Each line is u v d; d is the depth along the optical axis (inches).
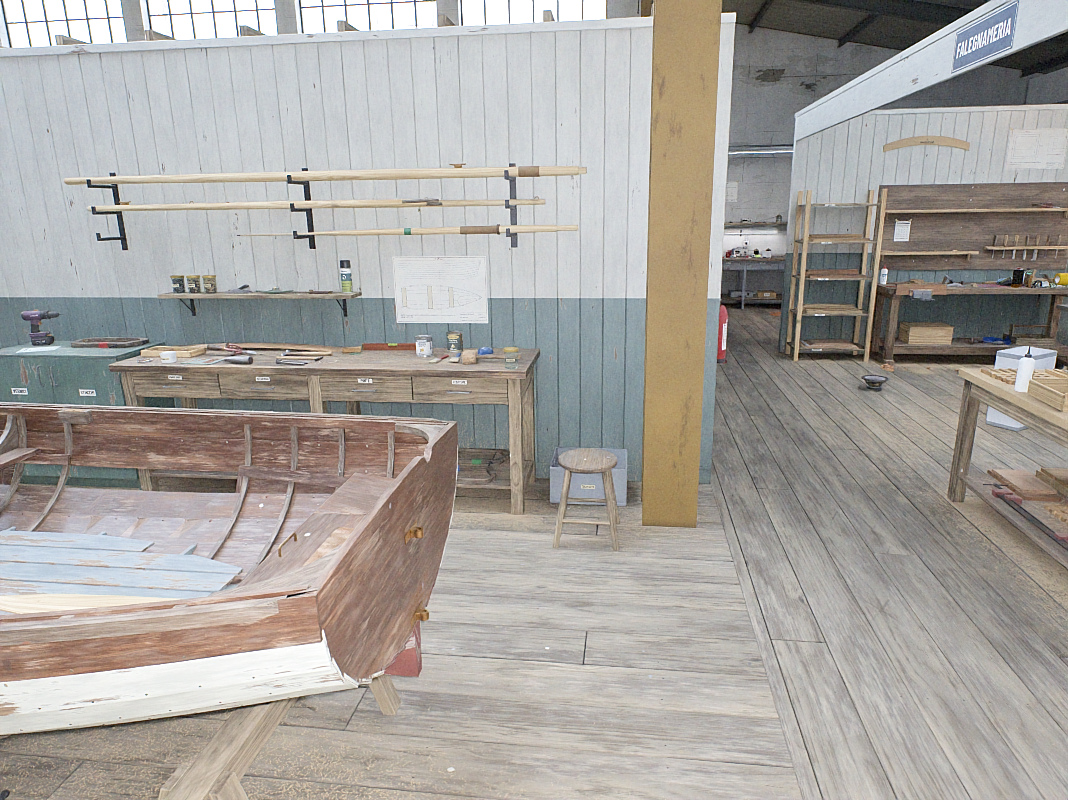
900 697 97.01
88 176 172.38
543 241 162.57
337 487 95.41
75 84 166.70
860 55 445.61
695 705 96.04
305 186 165.97
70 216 175.76
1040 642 108.71
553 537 145.88
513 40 151.96
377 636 62.56
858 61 446.64
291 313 175.16
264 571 69.34
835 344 307.68
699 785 82.70
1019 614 116.22
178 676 51.34
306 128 162.57
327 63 158.14
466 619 117.03
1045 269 302.76
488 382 149.43
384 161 162.32
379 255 168.55
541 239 162.50
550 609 119.61
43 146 171.80
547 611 119.02
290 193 167.11
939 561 133.82
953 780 82.91
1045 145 290.82
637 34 148.57
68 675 49.76
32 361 167.45
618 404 170.69
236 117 164.08
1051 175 293.49
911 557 135.49
